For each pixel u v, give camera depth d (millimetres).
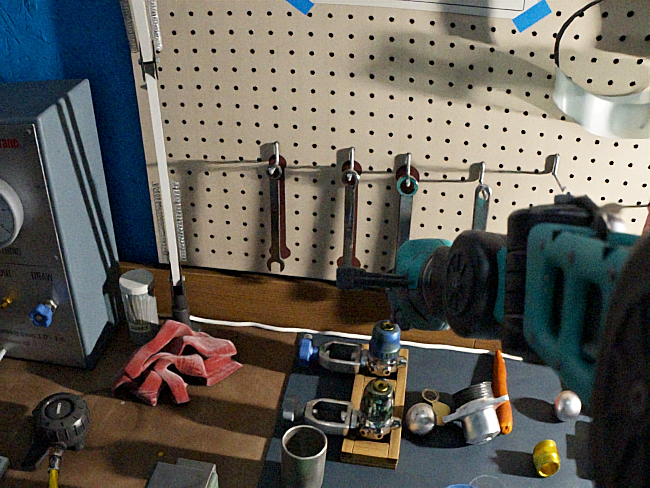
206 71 844
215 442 892
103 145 998
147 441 909
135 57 864
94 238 985
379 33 730
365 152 834
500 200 797
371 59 755
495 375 880
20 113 815
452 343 961
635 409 138
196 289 1074
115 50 895
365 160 841
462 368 926
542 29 645
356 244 922
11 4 897
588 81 679
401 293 541
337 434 834
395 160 825
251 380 976
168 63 854
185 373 971
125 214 1063
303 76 802
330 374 959
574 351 239
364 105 795
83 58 918
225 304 1072
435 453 814
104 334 1061
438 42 707
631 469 141
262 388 960
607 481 152
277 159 882
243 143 891
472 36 685
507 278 343
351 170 829
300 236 948
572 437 786
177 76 862
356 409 837
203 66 841
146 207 1041
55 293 958
